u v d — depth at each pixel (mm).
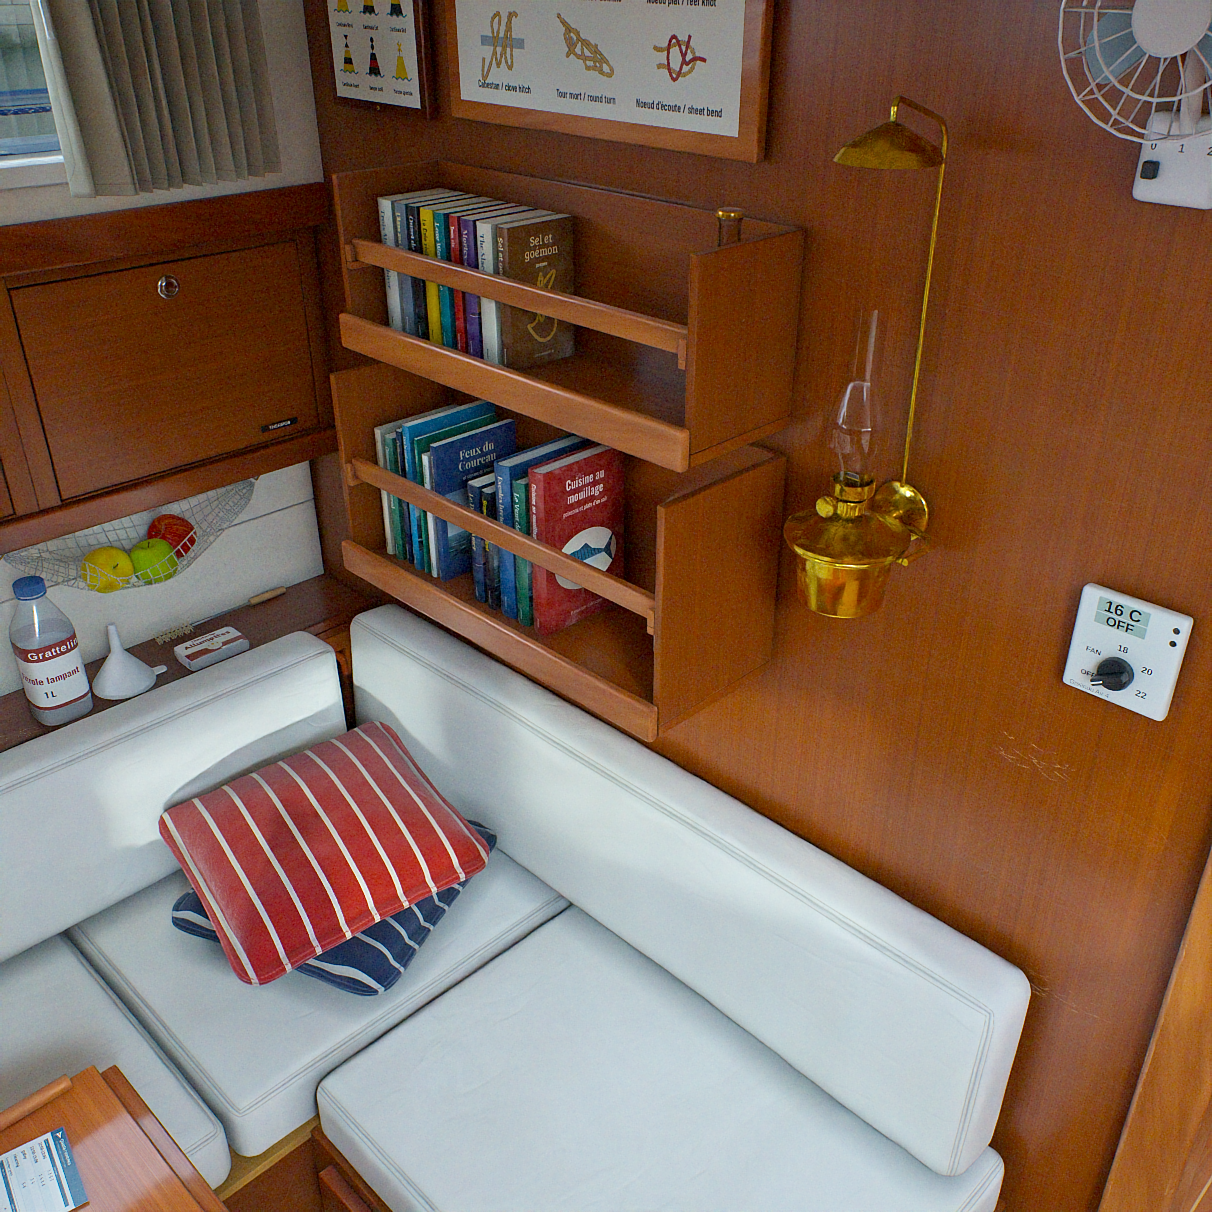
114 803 1828
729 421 1302
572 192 1496
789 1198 1476
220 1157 1578
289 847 1705
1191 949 1226
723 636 1446
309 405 2067
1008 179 1111
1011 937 1430
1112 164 1041
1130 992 1336
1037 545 1221
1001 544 1250
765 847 1587
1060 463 1172
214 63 1604
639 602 1375
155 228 1722
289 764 1859
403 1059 1656
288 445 2050
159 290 1806
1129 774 1239
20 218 1603
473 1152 1531
